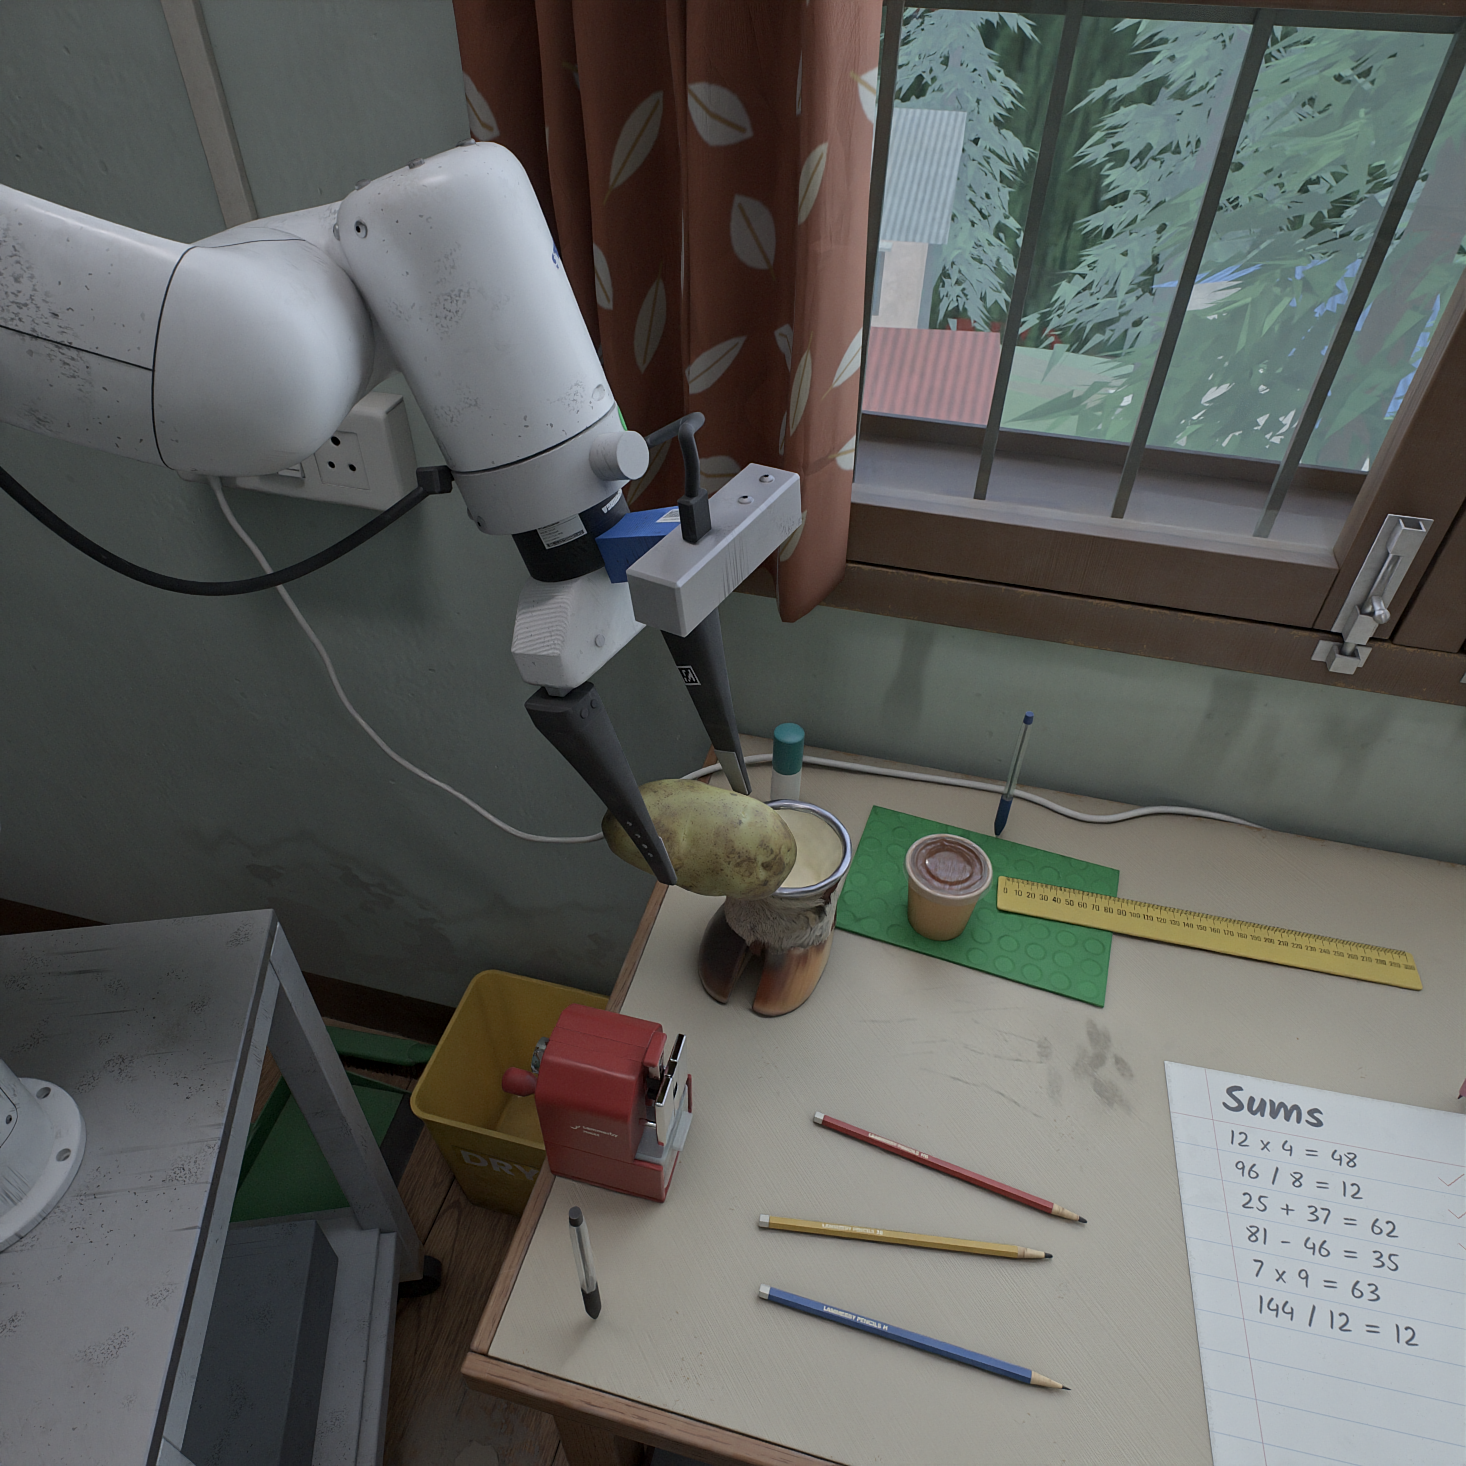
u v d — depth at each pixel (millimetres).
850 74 545
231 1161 717
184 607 1079
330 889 1362
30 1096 673
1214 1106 705
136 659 1154
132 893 1504
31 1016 764
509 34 571
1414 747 821
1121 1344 596
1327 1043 742
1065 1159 676
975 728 920
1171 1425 567
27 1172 655
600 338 679
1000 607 824
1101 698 866
